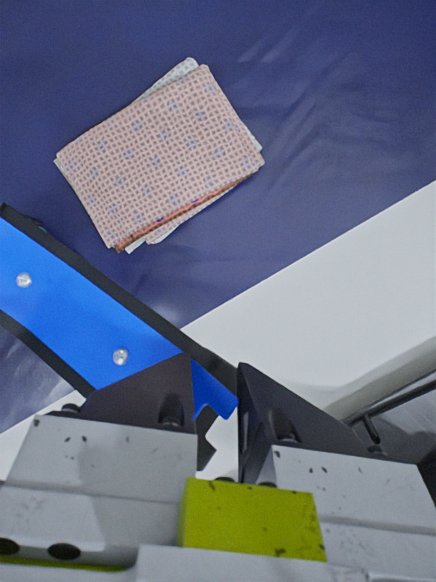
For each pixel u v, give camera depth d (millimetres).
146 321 199
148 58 472
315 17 460
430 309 472
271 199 474
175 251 483
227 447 493
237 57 467
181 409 136
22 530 89
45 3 475
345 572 85
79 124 481
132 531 93
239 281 481
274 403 151
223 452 494
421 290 471
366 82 461
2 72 482
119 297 206
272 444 124
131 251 482
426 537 106
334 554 98
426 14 454
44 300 214
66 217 488
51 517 92
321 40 461
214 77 470
